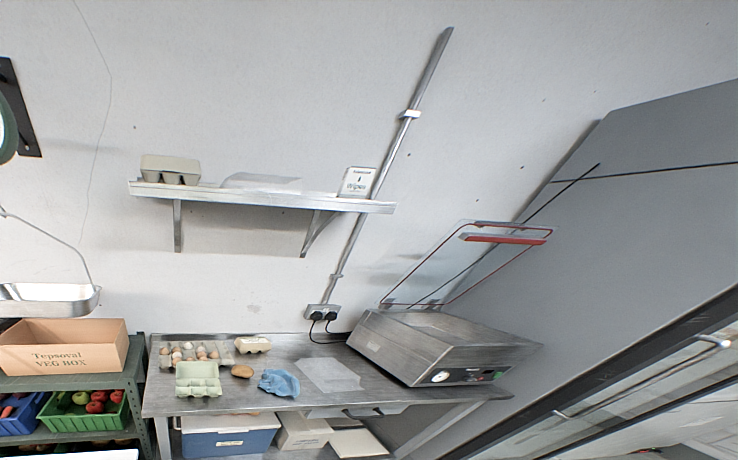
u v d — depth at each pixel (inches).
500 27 24.00
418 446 49.72
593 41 25.38
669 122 25.40
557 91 27.86
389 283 43.87
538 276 34.99
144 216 32.12
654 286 26.60
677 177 25.13
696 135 24.14
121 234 33.33
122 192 30.02
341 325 49.83
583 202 30.90
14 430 38.91
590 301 30.73
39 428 41.64
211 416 45.68
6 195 28.98
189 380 33.44
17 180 28.12
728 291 23.36
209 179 30.07
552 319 33.89
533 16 23.74
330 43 23.52
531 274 35.67
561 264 32.88
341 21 22.67
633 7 24.04
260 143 28.19
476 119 28.83
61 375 32.40
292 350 45.92
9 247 32.94
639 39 25.65
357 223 35.79
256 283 40.91
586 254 30.86
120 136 26.48
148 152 27.66
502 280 38.83
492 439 41.02
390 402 33.43
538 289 35.05
